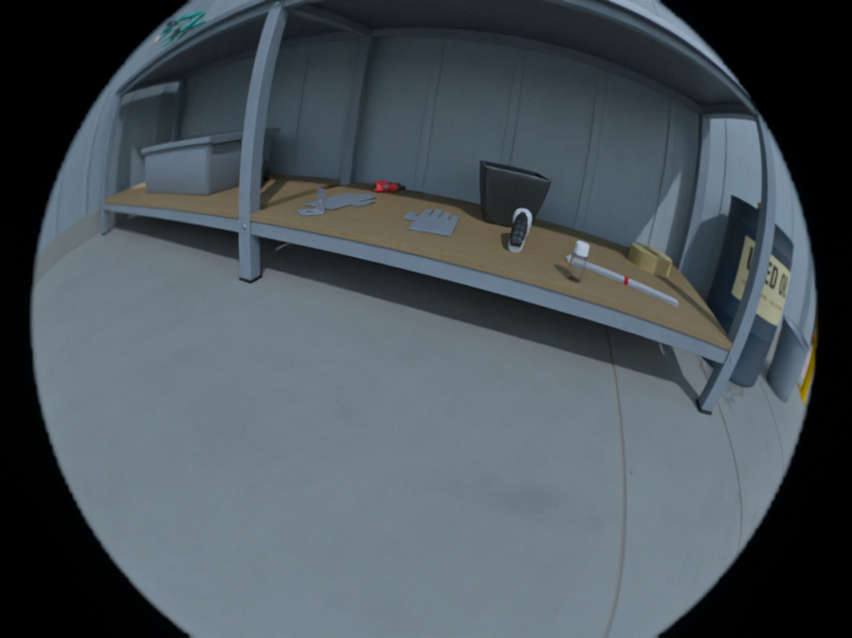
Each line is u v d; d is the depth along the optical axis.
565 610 0.320
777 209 0.796
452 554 0.413
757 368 0.781
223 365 0.671
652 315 0.675
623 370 0.847
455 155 1.283
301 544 0.391
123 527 0.278
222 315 0.827
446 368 0.777
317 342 0.794
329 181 1.370
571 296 0.729
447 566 0.395
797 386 0.837
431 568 0.390
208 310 0.836
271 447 0.527
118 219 1.445
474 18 0.821
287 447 0.534
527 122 1.145
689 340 0.665
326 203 1.020
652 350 0.958
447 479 0.530
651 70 0.735
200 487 0.420
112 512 0.287
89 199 1.128
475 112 1.187
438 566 0.394
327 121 1.364
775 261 0.625
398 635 0.291
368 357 0.775
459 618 0.321
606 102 1.004
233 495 0.429
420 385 0.719
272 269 1.087
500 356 0.841
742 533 0.317
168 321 0.762
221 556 0.332
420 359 0.793
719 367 0.663
